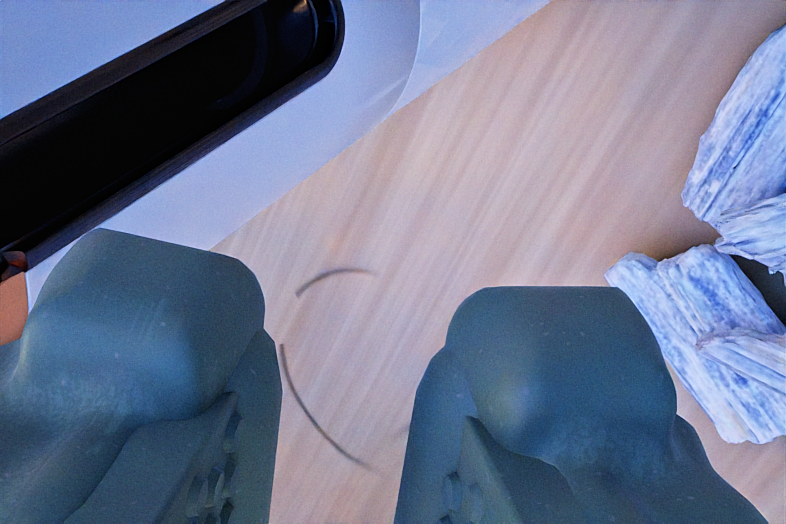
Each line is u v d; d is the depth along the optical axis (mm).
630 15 317
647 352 107
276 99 189
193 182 178
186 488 98
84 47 161
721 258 326
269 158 193
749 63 303
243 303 107
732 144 313
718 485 109
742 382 336
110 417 101
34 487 94
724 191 321
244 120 183
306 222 393
